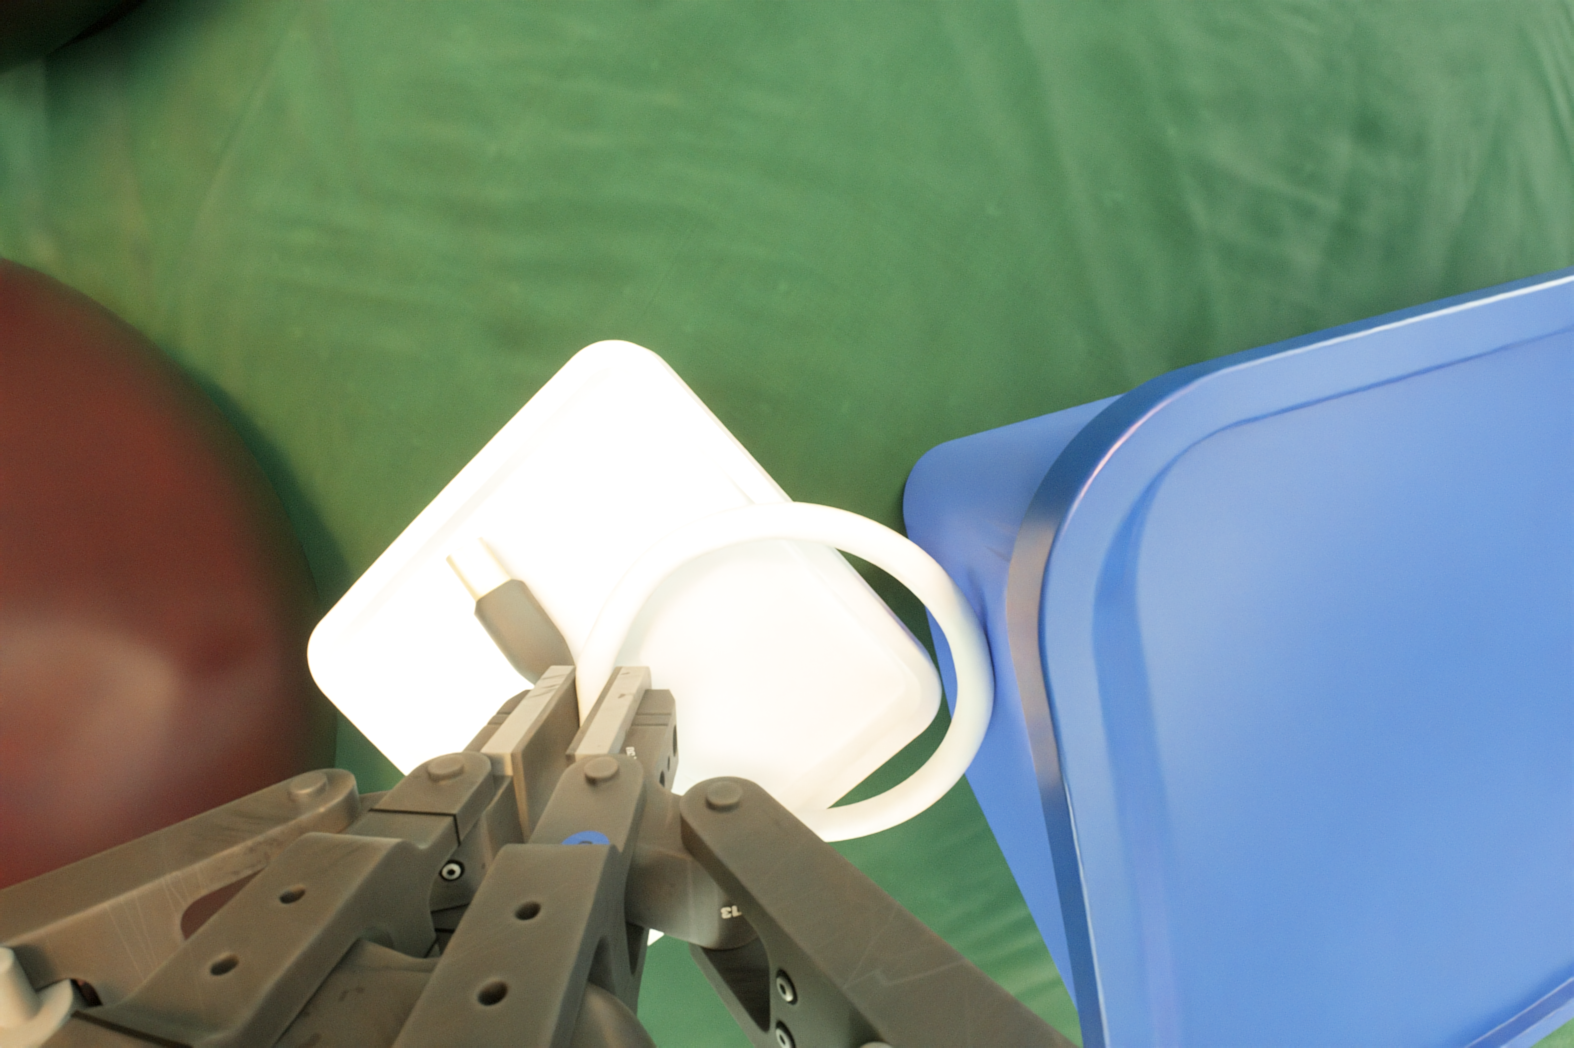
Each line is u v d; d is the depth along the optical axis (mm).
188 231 194
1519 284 68
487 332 198
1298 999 85
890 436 201
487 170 190
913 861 224
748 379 199
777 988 61
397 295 197
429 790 81
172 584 128
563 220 193
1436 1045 87
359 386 201
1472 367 70
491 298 197
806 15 182
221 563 143
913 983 52
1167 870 81
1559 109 177
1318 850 81
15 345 114
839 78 185
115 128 188
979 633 112
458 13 183
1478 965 85
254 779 144
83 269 196
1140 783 77
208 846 67
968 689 116
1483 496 73
